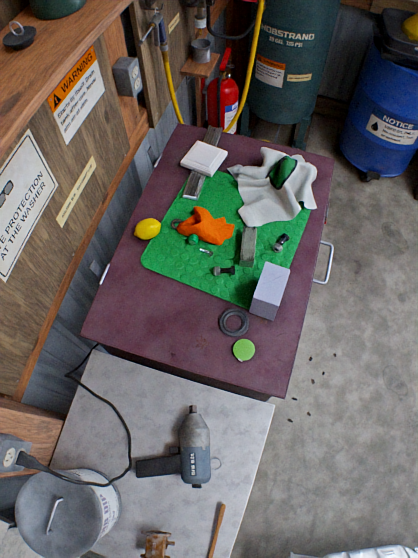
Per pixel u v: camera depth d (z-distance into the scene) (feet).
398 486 5.044
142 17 2.893
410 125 5.519
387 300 6.217
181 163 3.550
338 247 6.615
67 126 2.508
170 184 3.566
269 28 4.826
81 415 2.876
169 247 3.290
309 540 4.804
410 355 5.838
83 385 2.941
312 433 5.423
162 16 2.947
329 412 5.536
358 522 4.870
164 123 4.951
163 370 3.575
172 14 3.445
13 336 2.602
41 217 2.571
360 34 5.926
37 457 2.515
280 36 4.855
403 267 6.455
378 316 6.110
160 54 3.549
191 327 3.026
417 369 5.743
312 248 3.284
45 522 2.015
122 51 2.926
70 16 1.587
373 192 7.091
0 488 3.072
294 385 5.711
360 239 6.677
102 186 3.367
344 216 6.868
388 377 5.712
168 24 3.450
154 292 3.144
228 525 2.549
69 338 4.081
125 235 3.357
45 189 2.510
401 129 5.644
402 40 4.401
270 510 5.002
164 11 3.246
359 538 4.773
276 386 2.838
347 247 6.614
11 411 2.073
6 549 2.455
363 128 6.132
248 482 2.674
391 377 5.710
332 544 4.762
